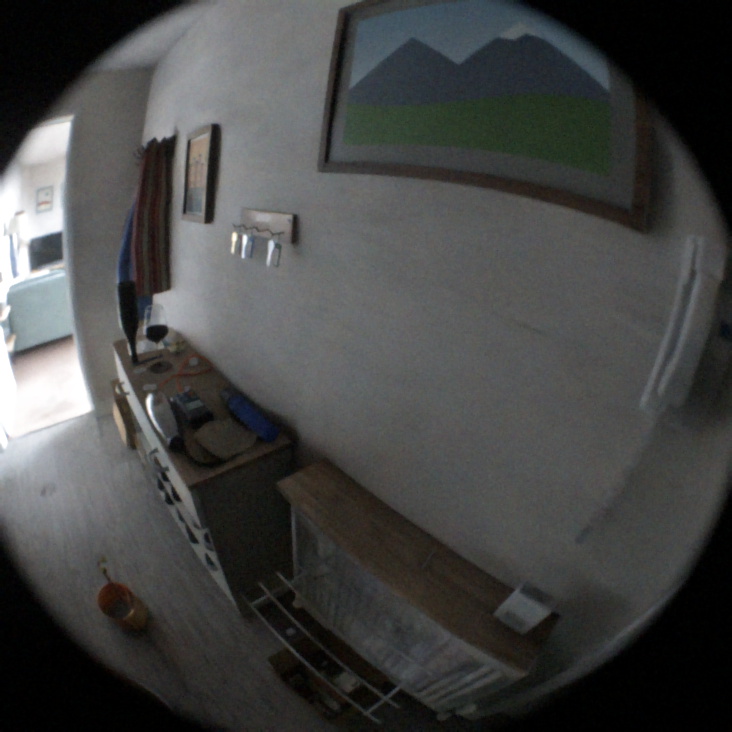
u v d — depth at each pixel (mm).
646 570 334
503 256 440
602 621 392
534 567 499
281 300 831
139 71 1289
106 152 1453
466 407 545
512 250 428
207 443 851
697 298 223
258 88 703
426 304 552
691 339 239
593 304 366
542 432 457
